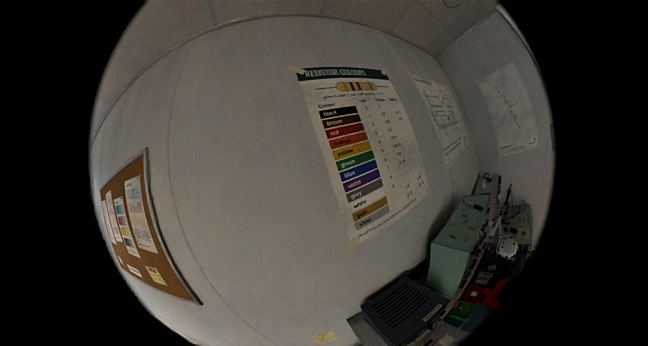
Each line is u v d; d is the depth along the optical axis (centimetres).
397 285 28.5
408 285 25.8
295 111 35.9
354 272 31.2
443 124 58.8
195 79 28.5
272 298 23.0
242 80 33.3
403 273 35.2
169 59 23.9
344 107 39.8
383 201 37.3
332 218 33.1
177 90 25.7
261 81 34.9
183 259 17.1
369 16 52.9
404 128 45.9
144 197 14.9
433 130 53.6
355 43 50.7
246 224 27.2
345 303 27.6
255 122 32.5
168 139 23.2
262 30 39.1
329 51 44.5
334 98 39.5
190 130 26.5
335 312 25.7
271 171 31.5
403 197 39.5
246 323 15.5
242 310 18.0
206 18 23.8
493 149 58.8
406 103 50.3
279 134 33.6
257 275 24.3
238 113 31.6
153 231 13.7
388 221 36.5
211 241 23.0
